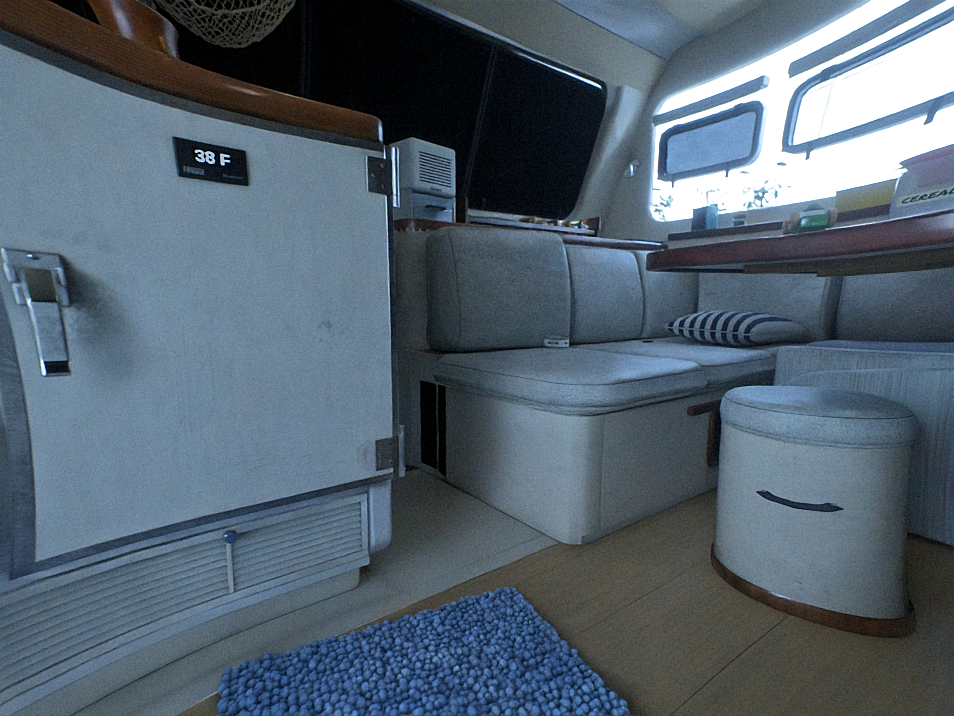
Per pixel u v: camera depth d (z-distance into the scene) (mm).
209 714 777
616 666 846
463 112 2394
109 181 671
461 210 2425
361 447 925
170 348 727
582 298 1949
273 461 833
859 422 915
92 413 686
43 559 685
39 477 669
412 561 1169
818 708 810
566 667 821
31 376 652
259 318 793
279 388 825
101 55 686
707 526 1357
